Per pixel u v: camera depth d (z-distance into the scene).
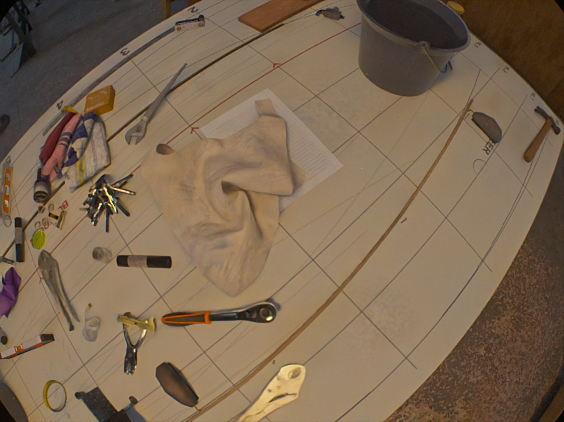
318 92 0.764
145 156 0.651
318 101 0.754
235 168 0.586
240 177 0.571
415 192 0.665
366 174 0.687
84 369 0.537
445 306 0.588
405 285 0.606
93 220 0.649
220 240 0.580
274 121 0.684
